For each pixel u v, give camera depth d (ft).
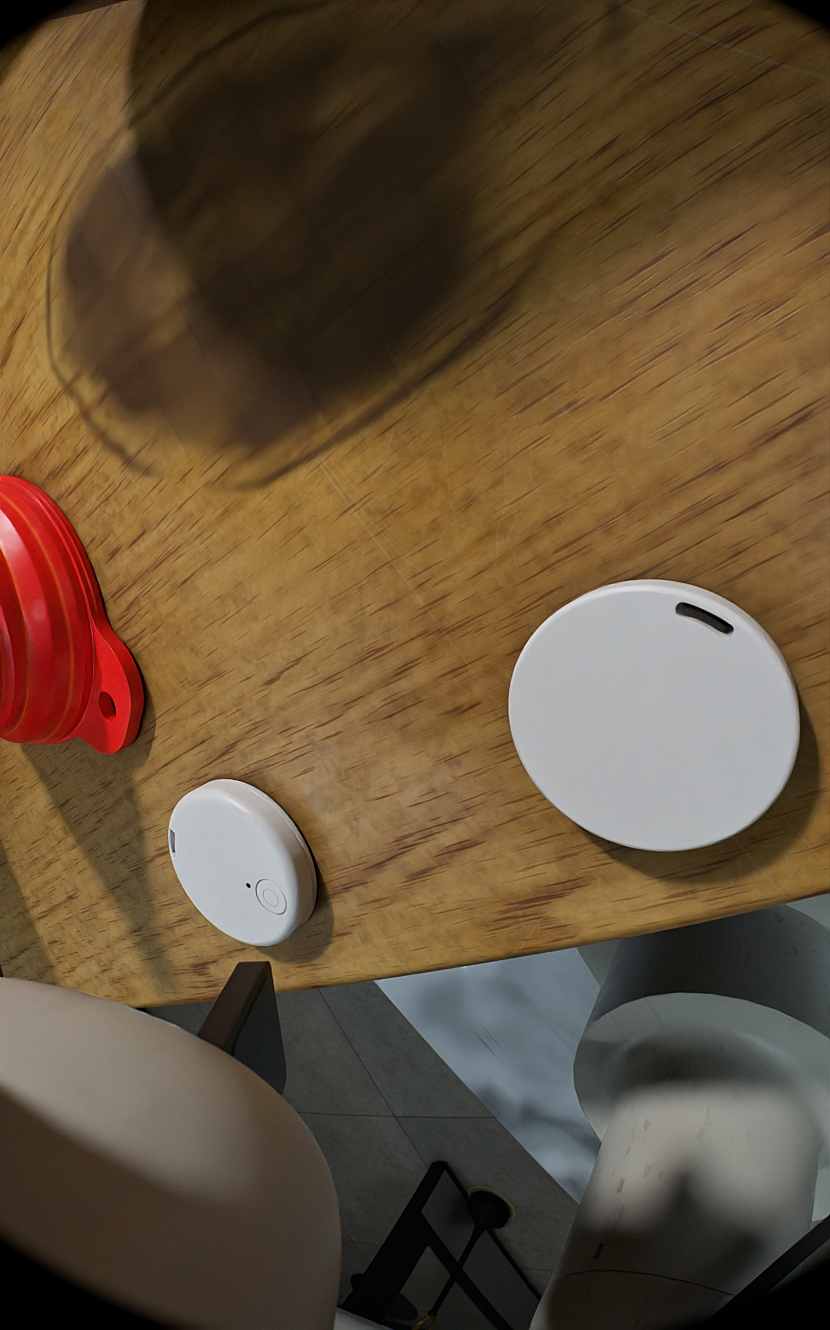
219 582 0.431
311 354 0.354
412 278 0.316
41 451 0.494
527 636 0.335
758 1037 0.729
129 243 0.399
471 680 0.357
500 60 0.268
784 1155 0.610
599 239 0.273
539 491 0.314
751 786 0.273
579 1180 1.250
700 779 0.283
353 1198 6.063
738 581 0.281
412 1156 5.398
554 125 0.268
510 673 0.345
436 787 0.386
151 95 0.365
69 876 0.638
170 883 0.548
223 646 0.444
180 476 0.426
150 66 0.360
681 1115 0.663
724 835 0.284
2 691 0.471
